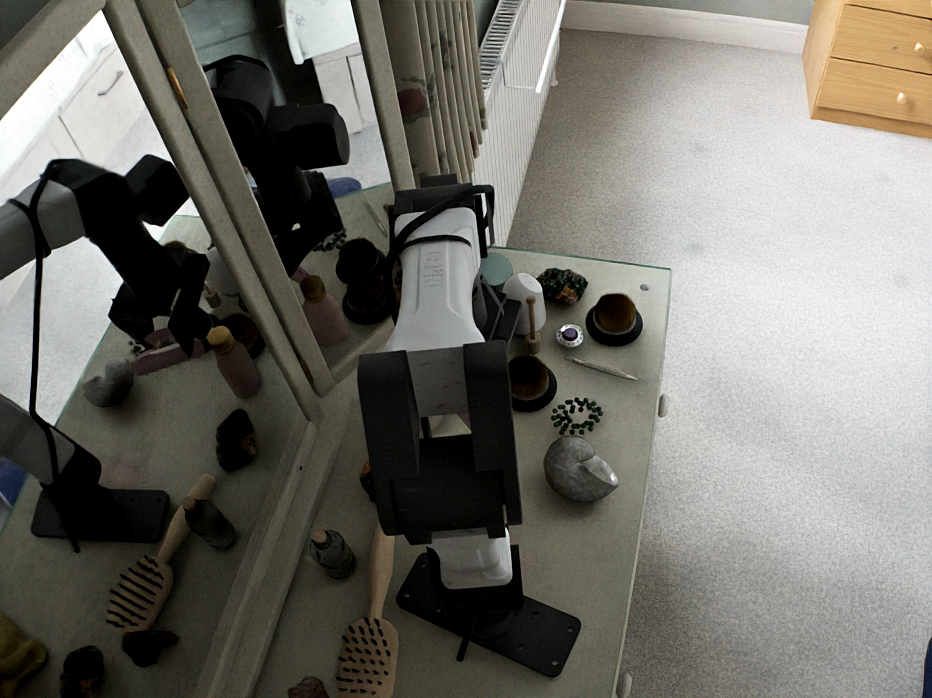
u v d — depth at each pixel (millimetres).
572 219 2159
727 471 1671
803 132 2288
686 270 2011
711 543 1580
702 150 2276
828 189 2135
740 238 2057
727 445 1708
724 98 2416
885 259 1964
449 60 1011
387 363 450
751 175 2195
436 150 1020
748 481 1651
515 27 1636
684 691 1411
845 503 1588
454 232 570
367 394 446
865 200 2096
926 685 1319
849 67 2096
